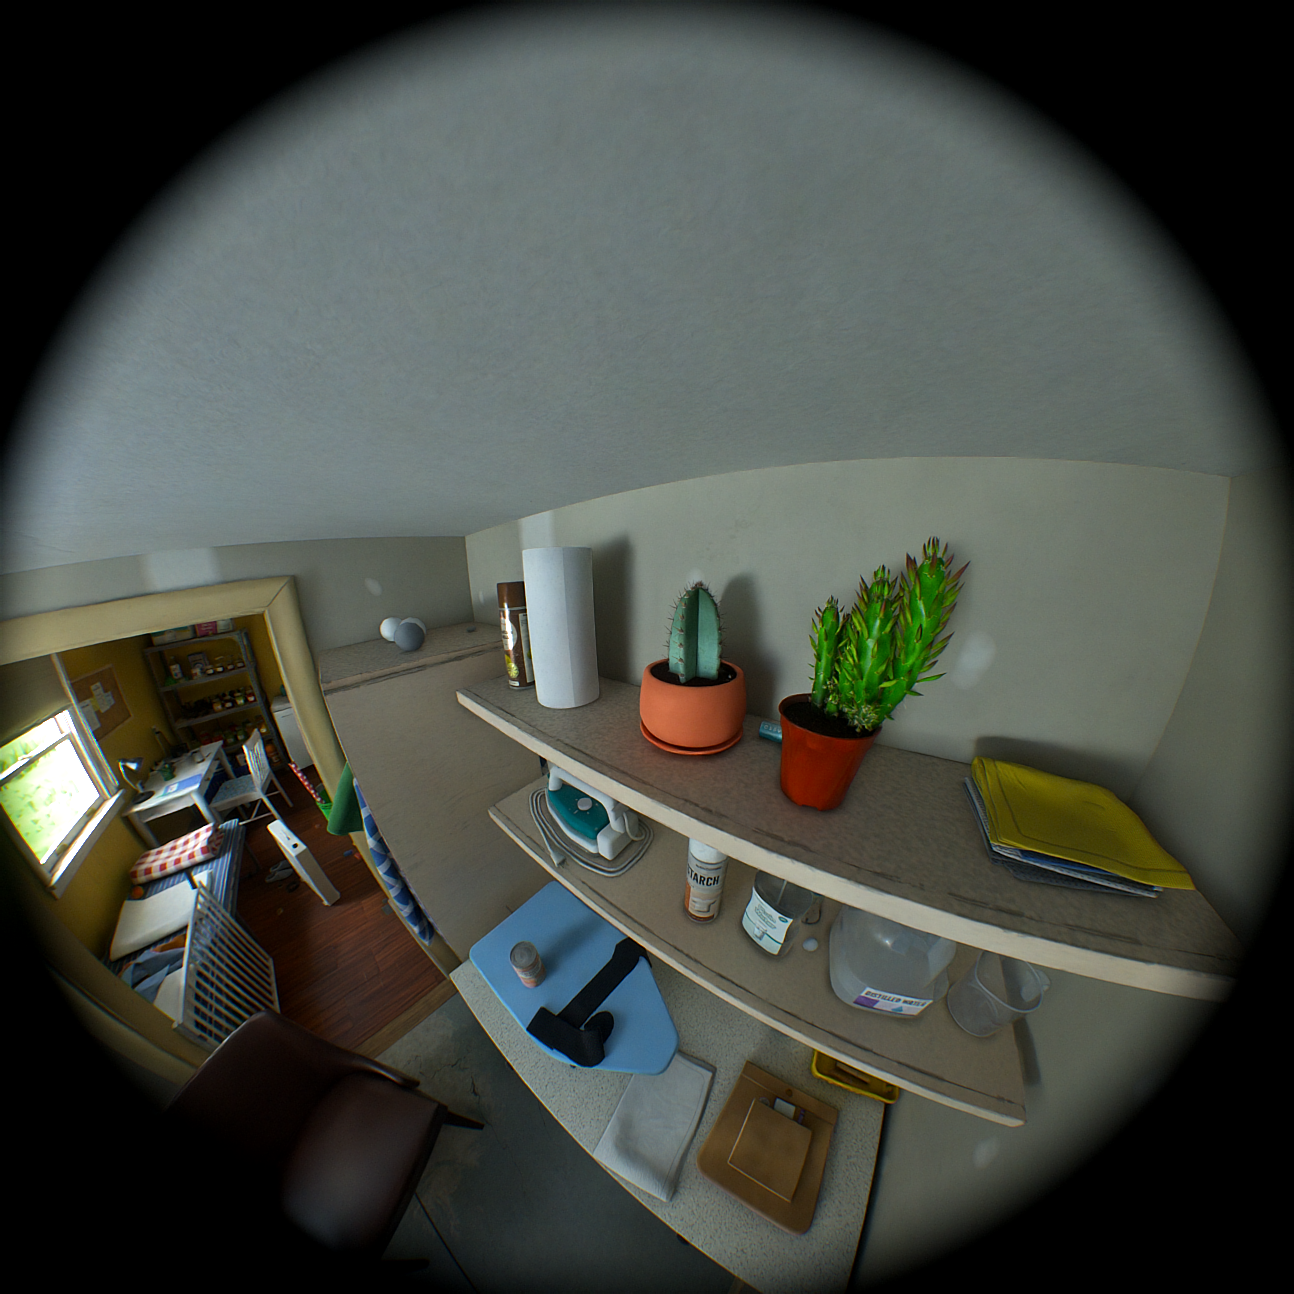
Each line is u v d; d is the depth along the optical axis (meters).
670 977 0.662
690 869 0.420
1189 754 0.123
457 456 0.305
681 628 0.369
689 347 0.156
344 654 0.619
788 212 0.065
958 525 0.272
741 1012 0.561
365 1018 0.833
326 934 1.151
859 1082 0.364
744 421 0.257
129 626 0.298
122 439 0.082
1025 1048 0.165
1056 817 0.175
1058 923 0.115
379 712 0.498
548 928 0.715
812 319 0.121
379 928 1.279
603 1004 0.533
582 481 0.460
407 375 0.151
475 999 0.568
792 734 0.272
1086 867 0.129
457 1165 0.434
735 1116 0.342
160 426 0.094
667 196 0.064
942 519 0.281
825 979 0.325
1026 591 0.242
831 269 0.088
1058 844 0.150
